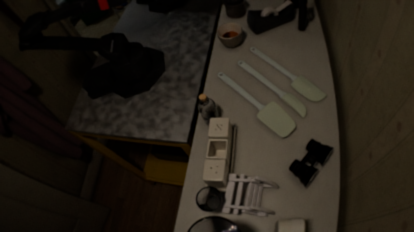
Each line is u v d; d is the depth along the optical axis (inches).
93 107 29.56
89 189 56.03
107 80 28.63
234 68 25.25
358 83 15.45
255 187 17.86
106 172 59.68
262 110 21.34
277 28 26.76
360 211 12.62
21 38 18.98
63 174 47.85
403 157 8.10
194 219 18.83
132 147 61.36
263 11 25.64
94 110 29.24
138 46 27.10
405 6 6.78
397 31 8.23
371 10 11.14
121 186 56.70
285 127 20.15
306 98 21.50
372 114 12.66
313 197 17.18
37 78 39.44
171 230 48.72
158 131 25.22
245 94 22.97
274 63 23.97
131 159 59.71
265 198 18.26
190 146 24.86
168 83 28.06
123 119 27.21
